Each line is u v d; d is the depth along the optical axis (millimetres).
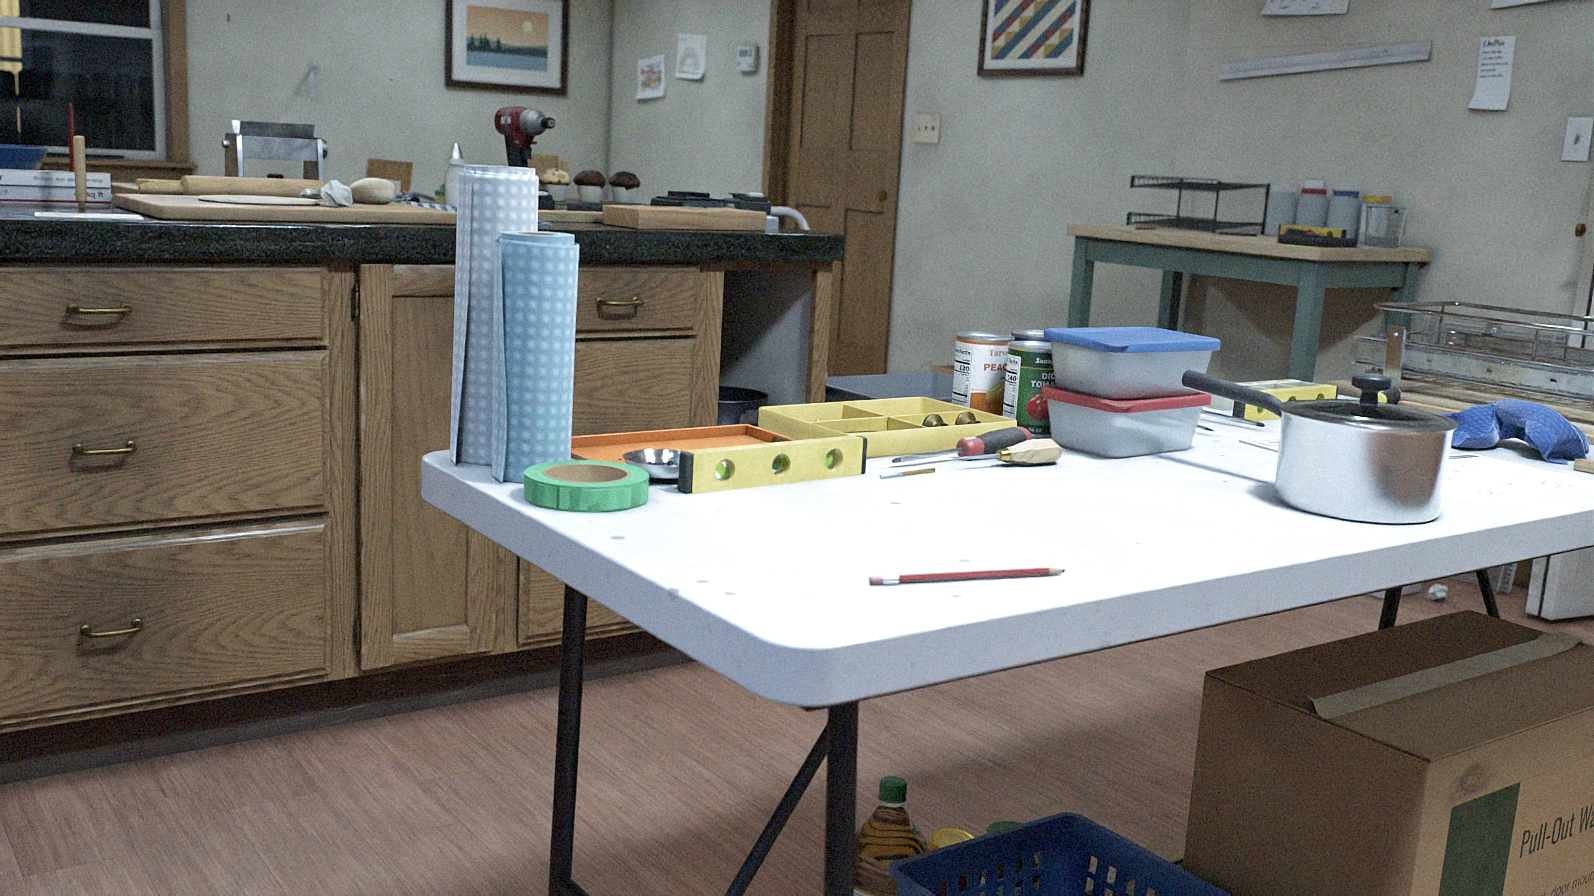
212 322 2355
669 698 2924
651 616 1148
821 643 1015
